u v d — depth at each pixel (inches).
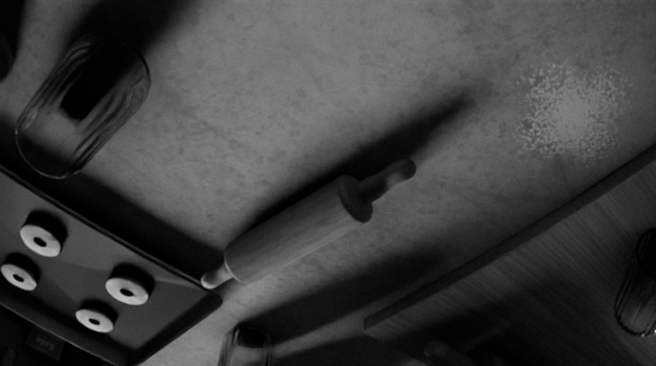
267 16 12.72
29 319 23.22
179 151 15.95
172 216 18.04
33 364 86.53
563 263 17.68
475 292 19.03
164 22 12.91
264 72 13.87
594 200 15.57
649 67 12.72
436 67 13.46
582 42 12.50
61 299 22.59
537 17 12.18
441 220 17.44
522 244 17.17
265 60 13.61
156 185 17.03
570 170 15.58
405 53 13.24
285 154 15.82
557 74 13.27
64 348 85.85
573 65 13.02
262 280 20.30
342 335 22.87
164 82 14.21
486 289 18.88
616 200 15.41
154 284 20.94
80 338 24.66
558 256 17.42
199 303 21.48
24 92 14.54
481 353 21.38
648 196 15.19
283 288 20.59
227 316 22.33
